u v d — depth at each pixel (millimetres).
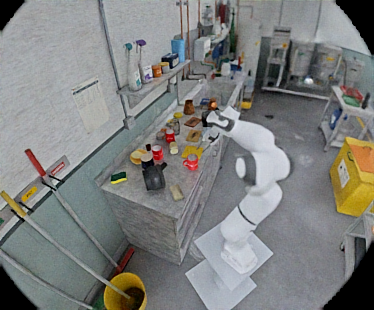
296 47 3815
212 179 2131
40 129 819
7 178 713
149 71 1270
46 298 972
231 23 3886
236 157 2740
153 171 1131
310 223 1861
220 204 2138
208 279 1532
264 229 1866
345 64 3372
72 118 973
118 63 1192
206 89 2808
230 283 922
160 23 1511
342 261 1498
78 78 948
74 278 1202
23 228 813
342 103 2274
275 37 3711
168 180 1280
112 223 1523
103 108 1164
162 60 1535
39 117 802
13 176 737
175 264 1656
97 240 1379
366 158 1716
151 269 1632
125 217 1426
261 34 4059
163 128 1771
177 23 1773
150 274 1598
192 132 1694
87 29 913
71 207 1088
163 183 1140
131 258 1715
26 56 678
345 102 2256
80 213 1167
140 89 1224
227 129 815
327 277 1419
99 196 1309
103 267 1516
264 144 664
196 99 2475
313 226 1830
